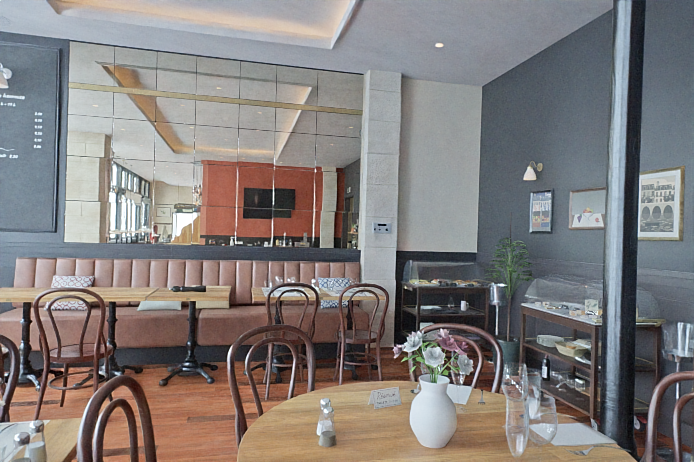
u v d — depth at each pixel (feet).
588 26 13.712
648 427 5.383
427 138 19.126
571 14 13.244
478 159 19.645
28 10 14.110
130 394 12.344
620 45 9.232
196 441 9.727
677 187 10.732
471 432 4.683
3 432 4.413
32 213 15.860
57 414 10.957
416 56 16.587
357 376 14.060
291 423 4.760
